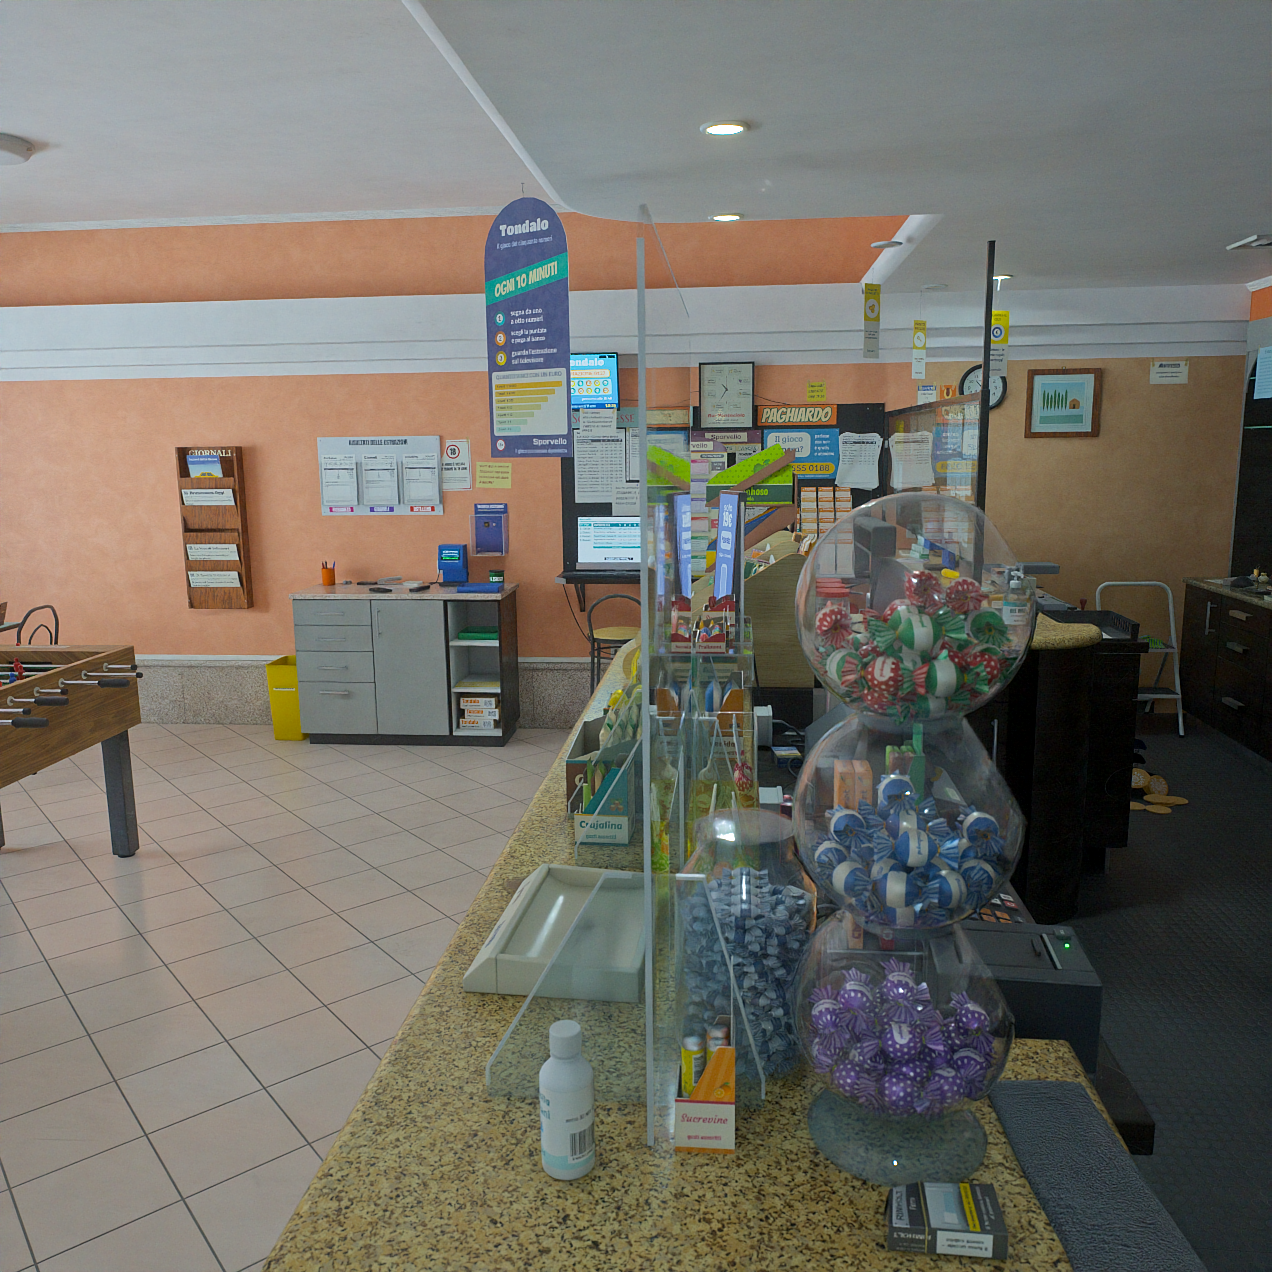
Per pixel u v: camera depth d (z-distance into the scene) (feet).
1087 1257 2.559
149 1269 7.306
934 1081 2.830
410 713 19.747
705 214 11.861
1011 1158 2.942
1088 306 18.119
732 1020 2.914
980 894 2.762
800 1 6.174
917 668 2.649
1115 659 12.158
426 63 12.193
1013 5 6.273
